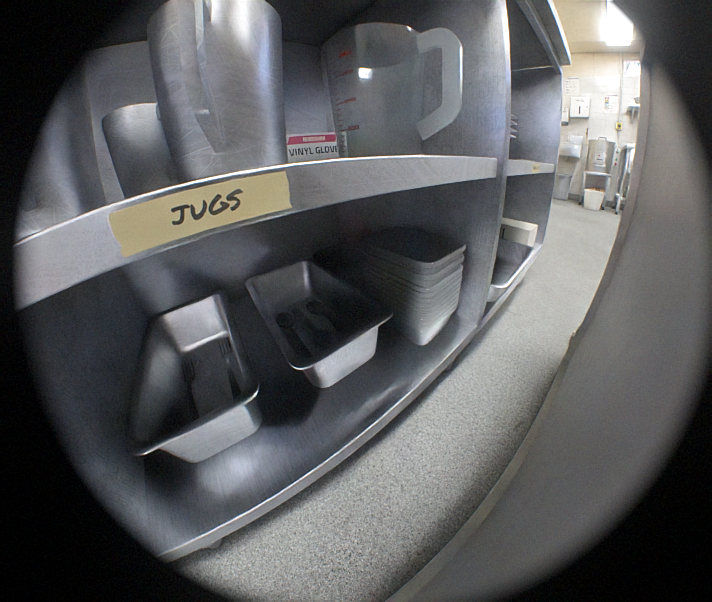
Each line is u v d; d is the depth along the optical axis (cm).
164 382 27.1
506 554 9.5
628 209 29.9
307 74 51.1
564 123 247.8
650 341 10.0
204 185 9.5
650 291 13.0
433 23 27.1
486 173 28.6
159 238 8.7
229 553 19.7
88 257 6.5
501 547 11.2
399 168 17.7
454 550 20.1
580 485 8.7
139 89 28.5
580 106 219.2
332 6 32.8
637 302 15.6
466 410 44.8
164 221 8.6
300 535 24.5
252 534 23.5
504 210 88.1
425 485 31.8
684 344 5.8
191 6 5.3
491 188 32.6
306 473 21.6
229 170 13.7
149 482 16.7
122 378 24.3
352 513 28.2
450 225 41.3
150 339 29.6
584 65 193.3
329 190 14.3
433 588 13.3
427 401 48.3
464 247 40.5
